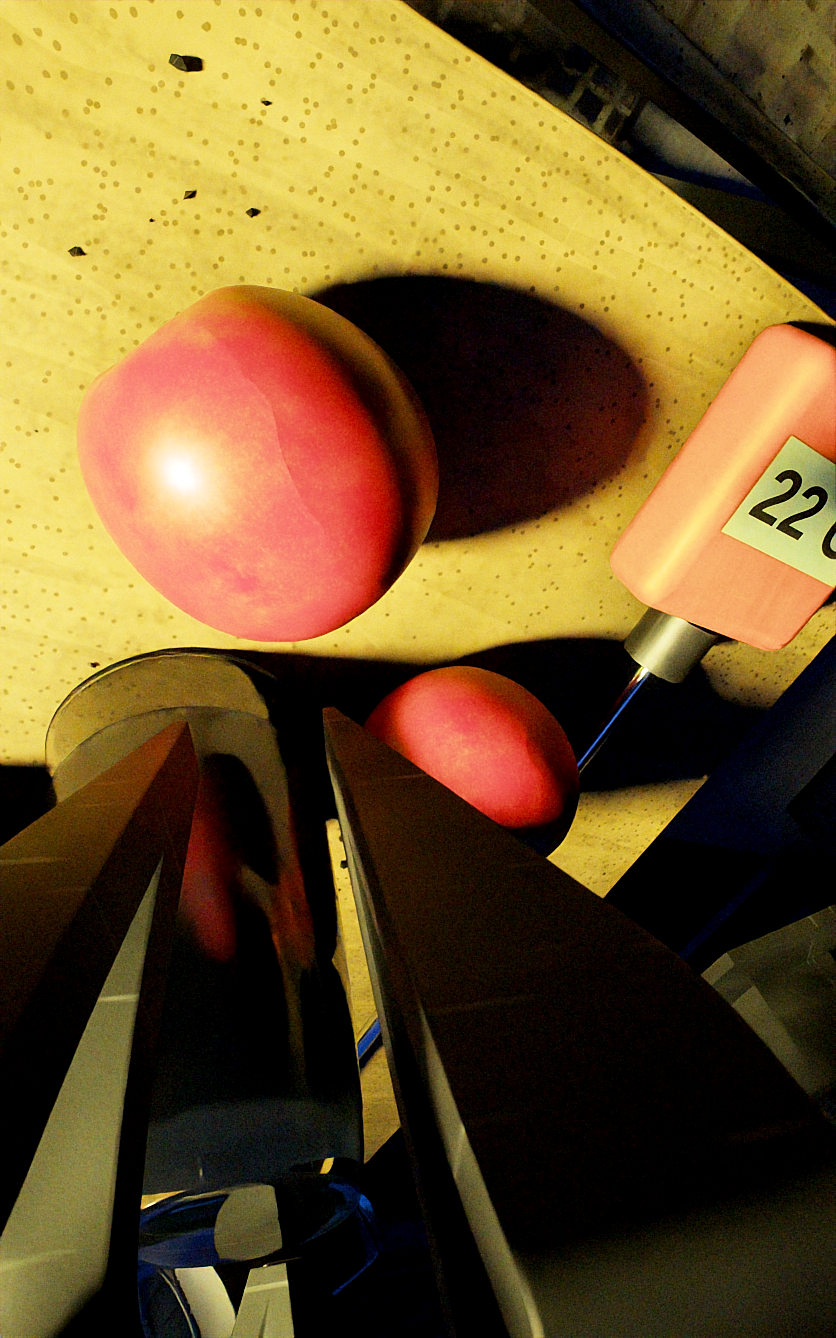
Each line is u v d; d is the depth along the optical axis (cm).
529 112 16.9
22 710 22.4
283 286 17.8
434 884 6.5
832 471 22.0
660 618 25.5
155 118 14.9
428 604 24.4
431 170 17.2
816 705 159.6
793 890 191.9
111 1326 6.5
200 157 15.7
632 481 23.9
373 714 24.3
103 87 14.3
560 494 23.4
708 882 189.7
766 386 20.9
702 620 24.4
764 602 24.5
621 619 27.3
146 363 13.5
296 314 14.2
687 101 27.3
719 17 26.7
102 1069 7.4
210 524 13.8
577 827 34.1
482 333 19.8
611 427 22.6
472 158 17.2
